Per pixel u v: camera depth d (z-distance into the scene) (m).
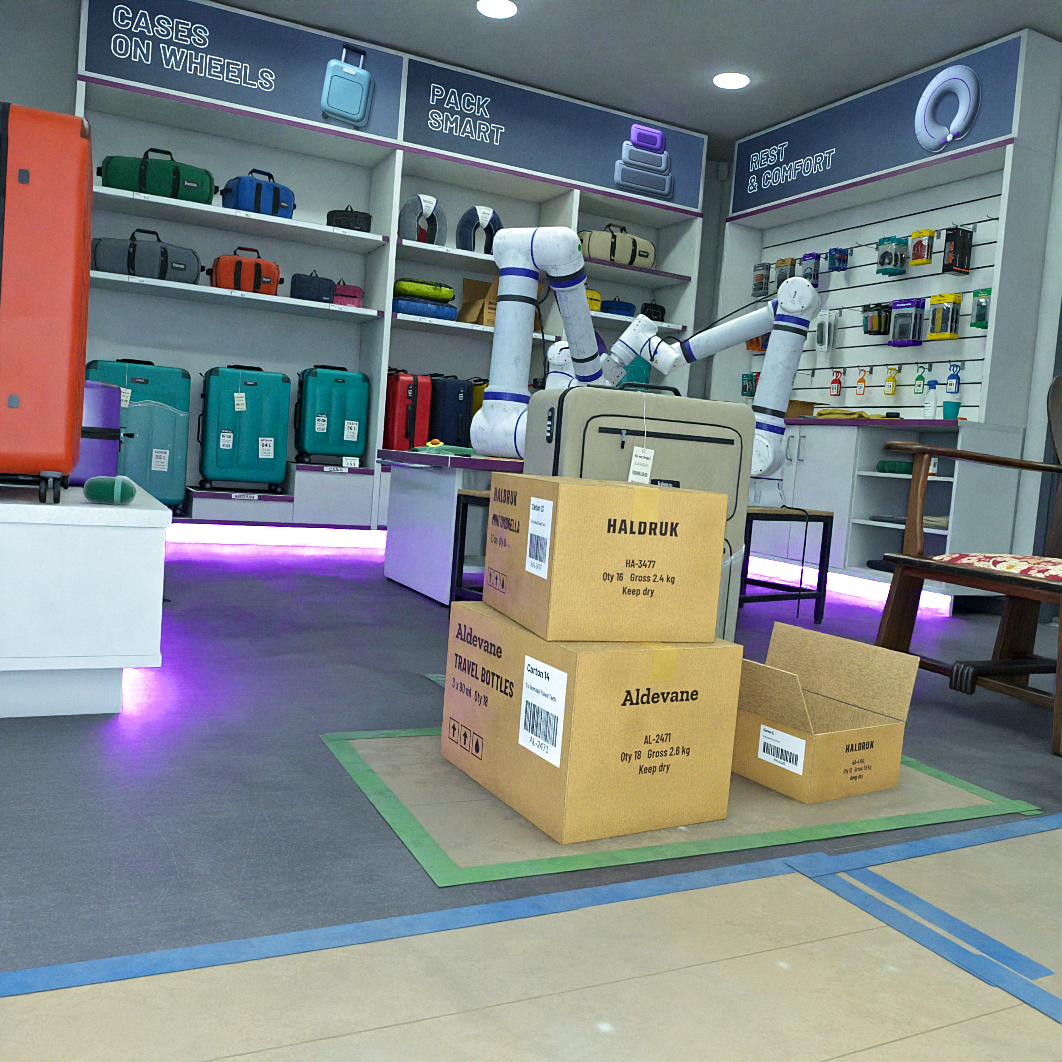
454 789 1.670
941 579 2.552
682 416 2.243
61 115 1.805
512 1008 1.019
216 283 4.925
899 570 2.676
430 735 1.972
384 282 5.240
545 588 1.523
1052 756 2.176
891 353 5.250
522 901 1.266
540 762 1.526
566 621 1.516
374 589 3.871
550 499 1.522
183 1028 0.937
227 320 5.265
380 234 5.337
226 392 4.969
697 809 1.595
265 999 0.998
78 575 1.865
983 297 4.581
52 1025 0.922
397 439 5.379
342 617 3.206
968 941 1.246
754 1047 0.982
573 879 1.350
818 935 1.236
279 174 5.307
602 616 1.536
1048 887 1.437
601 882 1.348
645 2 4.390
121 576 1.900
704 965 1.139
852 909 1.319
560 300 3.212
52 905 1.155
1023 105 4.297
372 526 5.301
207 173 4.803
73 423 1.862
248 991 1.010
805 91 5.264
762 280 6.029
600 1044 0.968
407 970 1.078
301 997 1.007
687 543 1.572
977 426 4.370
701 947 1.182
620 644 1.532
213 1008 0.974
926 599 4.532
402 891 1.272
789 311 3.566
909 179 4.939
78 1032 0.915
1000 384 4.412
